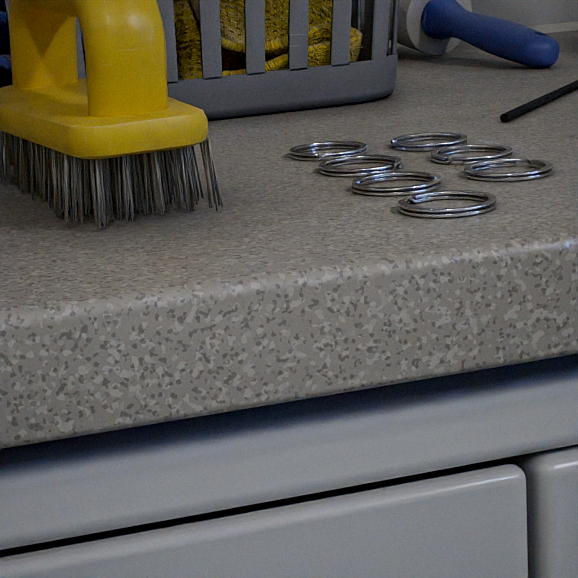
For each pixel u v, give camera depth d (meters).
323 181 0.510
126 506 0.399
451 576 0.434
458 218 0.433
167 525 0.433
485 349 0.403
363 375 0.394
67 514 0.395
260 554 0.413
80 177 0.454
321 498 0.424
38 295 0.376
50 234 0.453
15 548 0.424
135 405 0.376
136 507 0.400
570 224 0.415
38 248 0.434
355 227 0.431
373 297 0.389
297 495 0.417
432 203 0.458
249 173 0.538
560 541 0.442
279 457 0.410
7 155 0.539
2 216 0.488
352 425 0.415
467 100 0.700
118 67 0.438
